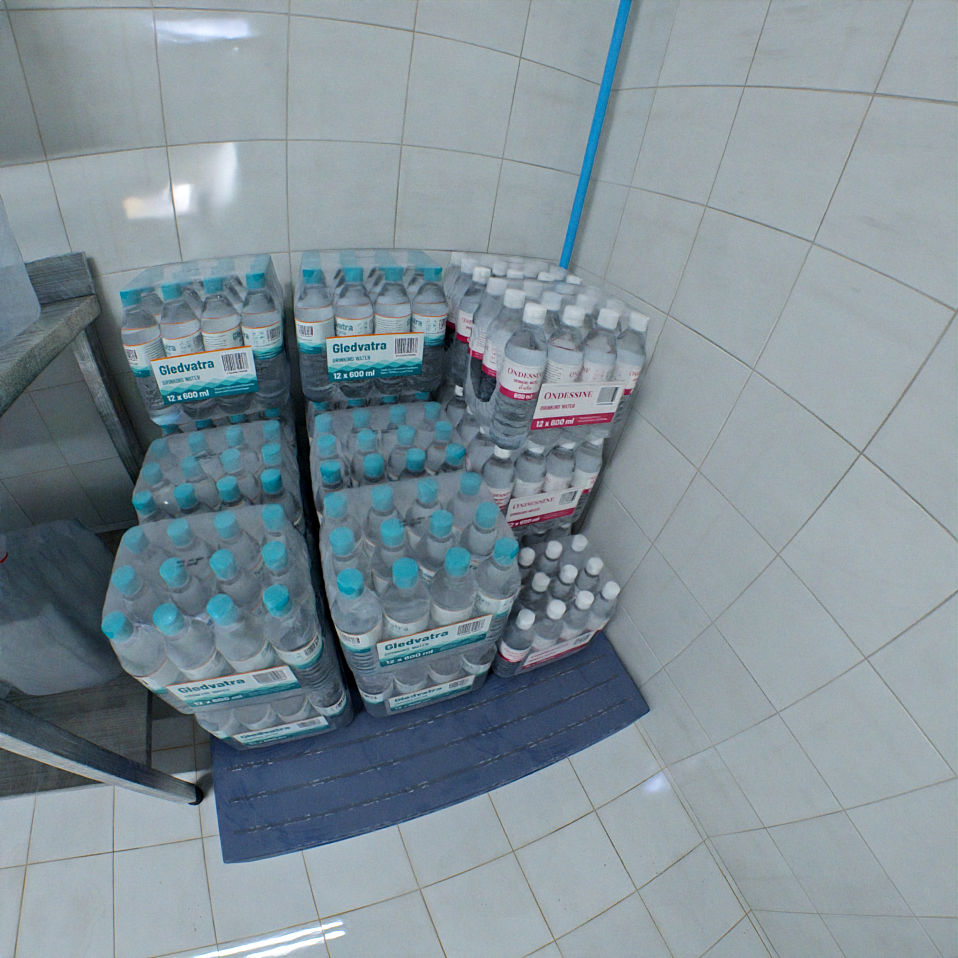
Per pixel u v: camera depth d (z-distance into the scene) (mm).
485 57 517
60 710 485
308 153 539
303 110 485
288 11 366
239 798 548
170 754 653
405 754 682
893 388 360
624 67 571
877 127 280
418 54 482
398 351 662
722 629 667
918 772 333
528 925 554
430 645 551
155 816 552
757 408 550
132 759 479
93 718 500
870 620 415
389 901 557
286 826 536
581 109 636
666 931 549
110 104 347
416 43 467
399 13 423
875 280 347
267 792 570
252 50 387
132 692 560
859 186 325
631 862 661
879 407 380
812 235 402
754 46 358
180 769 638
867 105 278
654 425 764
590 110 642
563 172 729
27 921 334
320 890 546
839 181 345
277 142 505
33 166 341
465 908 568
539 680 843
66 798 506
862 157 308
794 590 527
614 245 752
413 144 596
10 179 333
